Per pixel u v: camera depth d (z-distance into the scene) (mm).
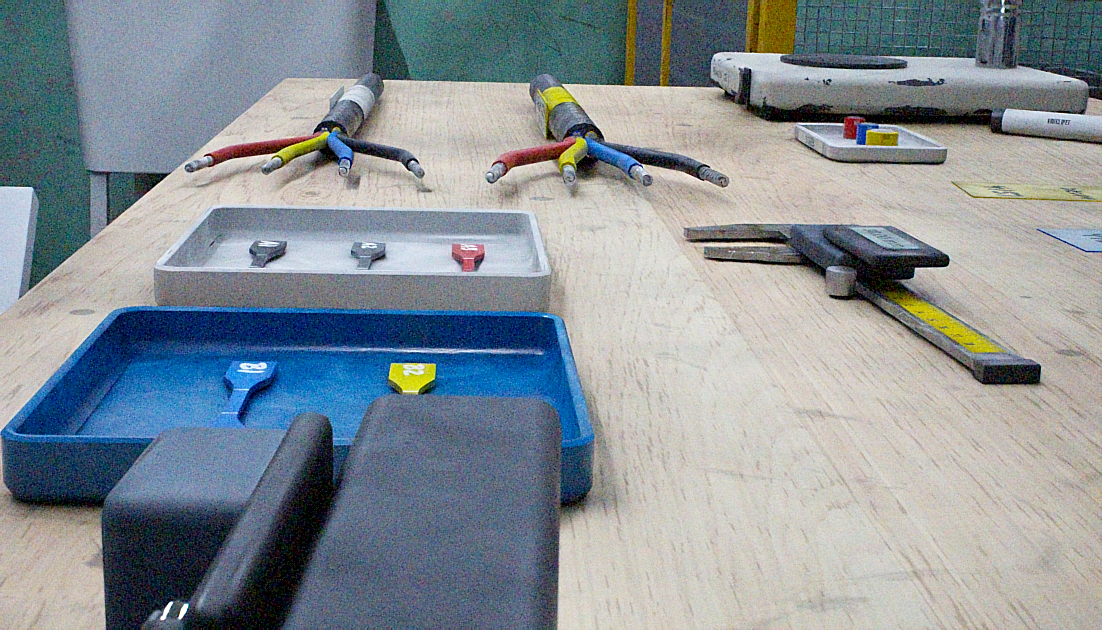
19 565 300
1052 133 1021
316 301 494
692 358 462
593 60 3485
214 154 757
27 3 3388
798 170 849
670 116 1089
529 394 411
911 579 305
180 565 180
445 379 422
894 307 514
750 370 451
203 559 179
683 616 286
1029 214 730
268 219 605
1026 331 506
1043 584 305
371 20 3138
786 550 318
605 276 570
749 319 512
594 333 488
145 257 579
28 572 297
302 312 441
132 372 420
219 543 179
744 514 337
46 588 290
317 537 159
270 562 143
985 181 829
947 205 749
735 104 1182
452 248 582
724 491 351
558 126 876
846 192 779
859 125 933
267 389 408
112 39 2835
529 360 443
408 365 423
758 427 398
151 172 2915
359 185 757
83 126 2888
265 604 141
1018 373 444
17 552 306
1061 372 458
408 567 150
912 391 434
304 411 391
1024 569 312
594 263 592
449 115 1057
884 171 855
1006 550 322
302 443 169
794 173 838
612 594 294
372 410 201
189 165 728
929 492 354
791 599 295
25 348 451
